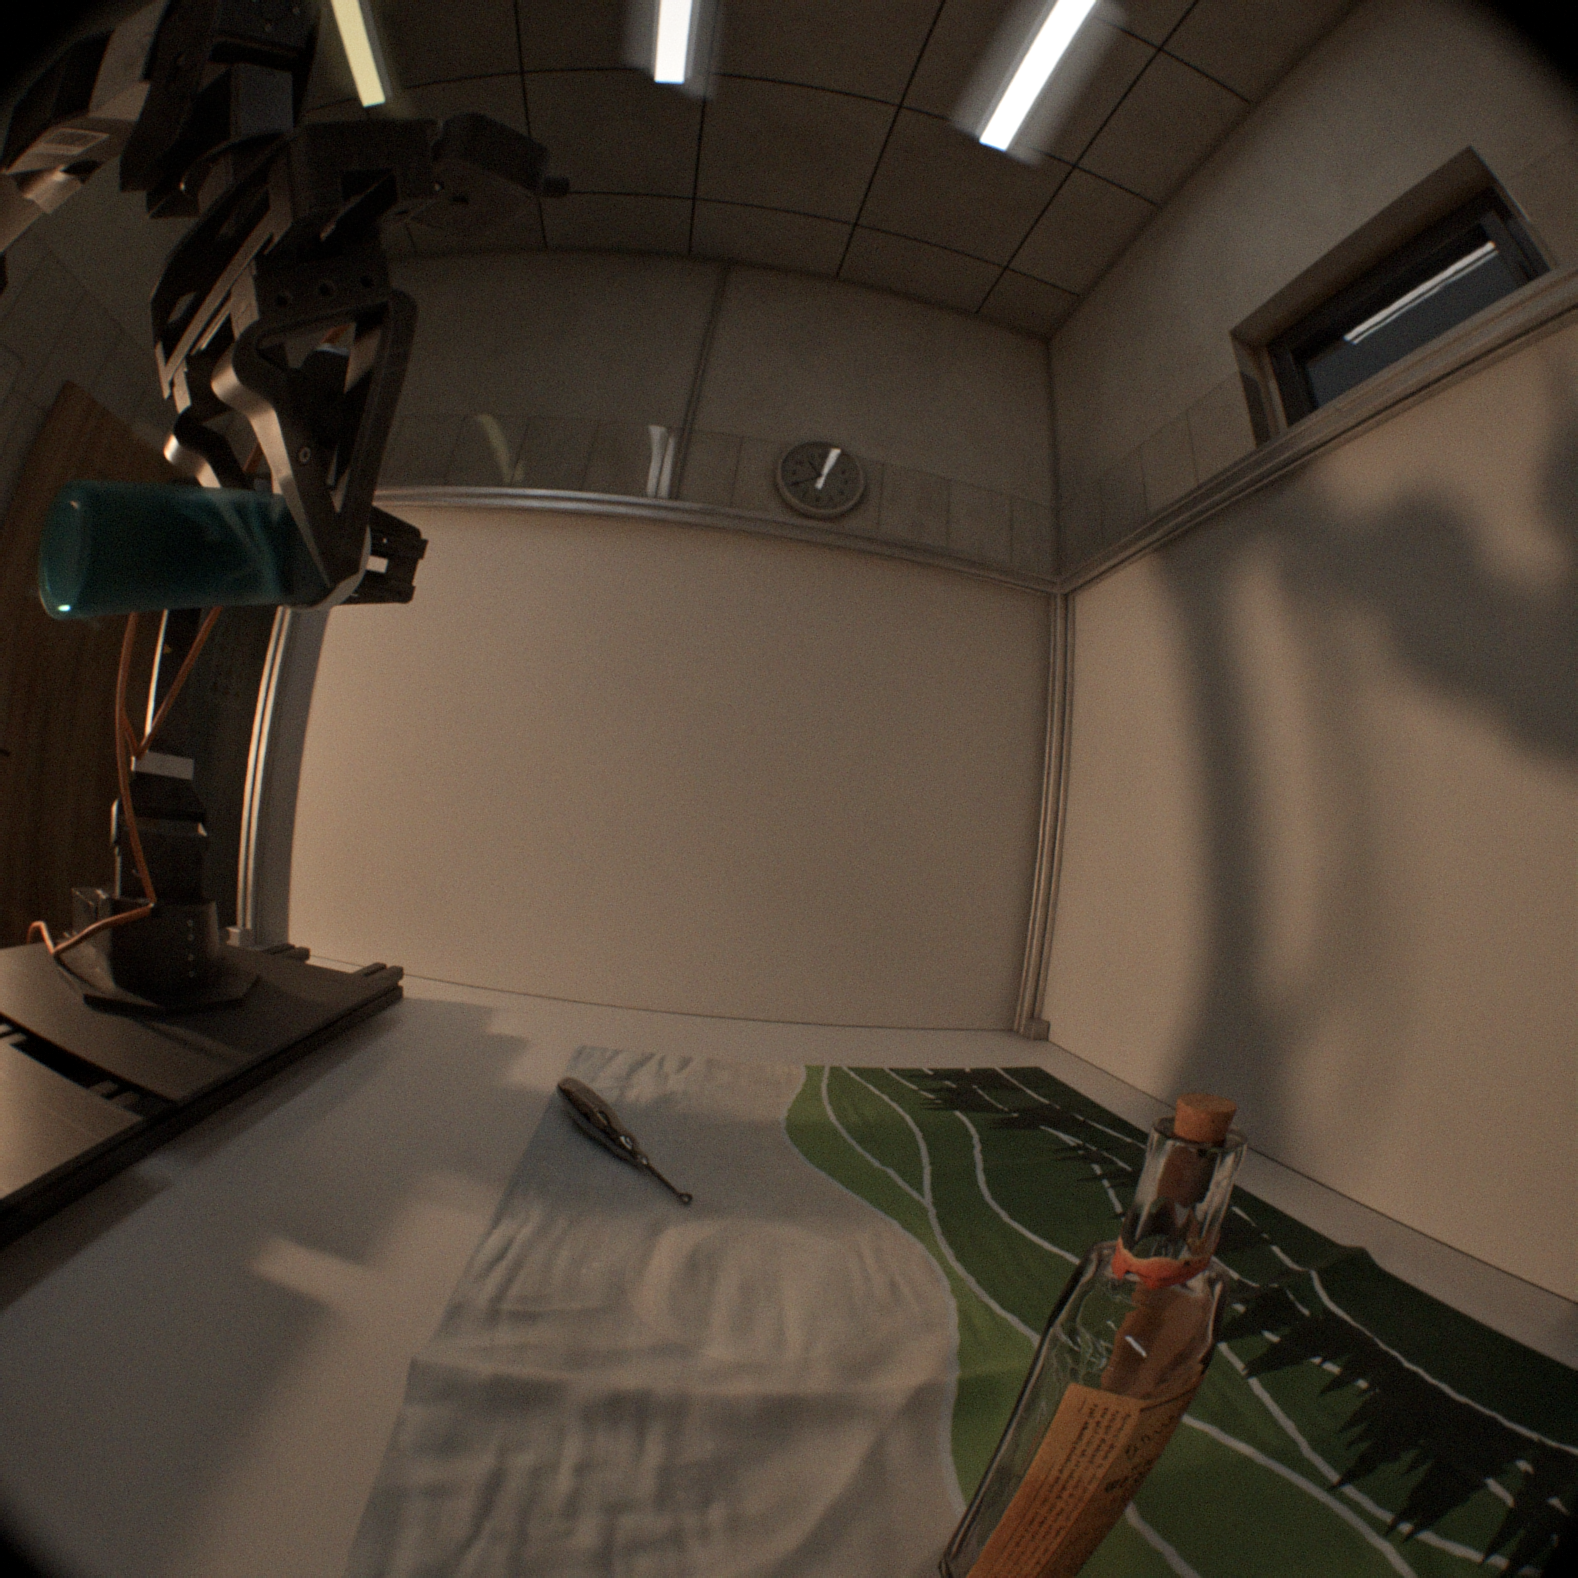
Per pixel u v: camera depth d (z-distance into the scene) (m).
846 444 2.165
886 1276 0.330
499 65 1.008
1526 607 0.260
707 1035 0.804
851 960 0.926
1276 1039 0.495
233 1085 0.359
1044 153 1.341
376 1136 0.389
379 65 0.820
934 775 0.951
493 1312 0.246
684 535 0.905
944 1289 0.317
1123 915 0.779
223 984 0.452
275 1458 0.108
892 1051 0.815
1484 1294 0.178
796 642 0.925
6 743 0.931
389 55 0.814
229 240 0.084
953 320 2.262
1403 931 0.376
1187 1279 0.119
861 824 0.933
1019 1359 0.245
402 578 0.301
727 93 1.248
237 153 0.070
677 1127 0.520
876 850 0.935
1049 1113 0.611
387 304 0.116
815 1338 0.269
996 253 1.880
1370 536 0.413
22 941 1.010
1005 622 0.975
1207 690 0.656
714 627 0.908
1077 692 0.945
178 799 0.442
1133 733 0.798
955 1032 0.930
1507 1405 0.086
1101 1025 0.785
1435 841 0.354
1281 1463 0.133
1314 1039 0.449
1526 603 0.259
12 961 0.305
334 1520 0.094
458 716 0.852
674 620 0.900
